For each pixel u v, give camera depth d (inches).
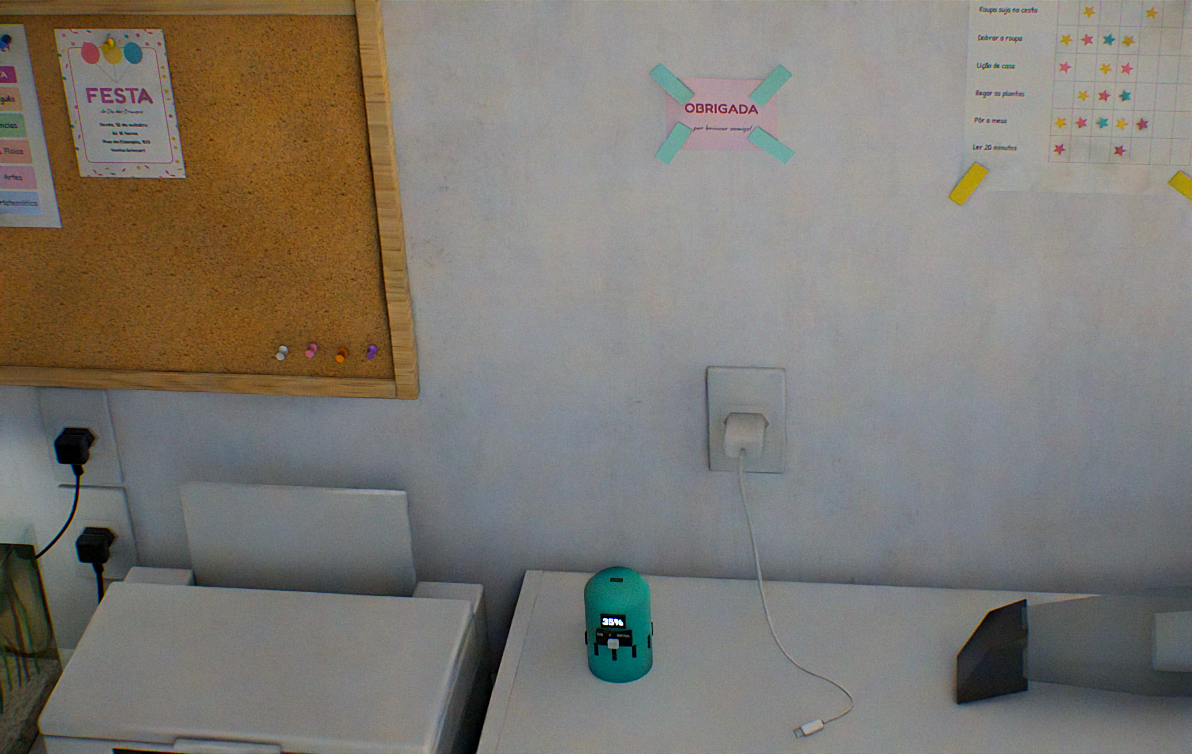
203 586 82.46
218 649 78.93
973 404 78.19
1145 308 75.10
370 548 82.75
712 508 82.28
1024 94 71.44
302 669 77.71
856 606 81.05
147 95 75.41
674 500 82.33
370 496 81.41
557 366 79.84
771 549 82.92
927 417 78.76
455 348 80.05
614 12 72.02
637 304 77.94
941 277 75.61
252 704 76.09
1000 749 73.62
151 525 86.63
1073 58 70.51
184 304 79.95
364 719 75.12
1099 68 70.56
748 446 77.93
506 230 77.07
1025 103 71.60
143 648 79.16
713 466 80.81
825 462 80.44
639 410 80.36
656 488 82.15
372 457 83.25
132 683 77.39
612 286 77.69
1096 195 73.07
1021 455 79.06
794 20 71.27
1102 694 75.86
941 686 76.72
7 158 77.60
